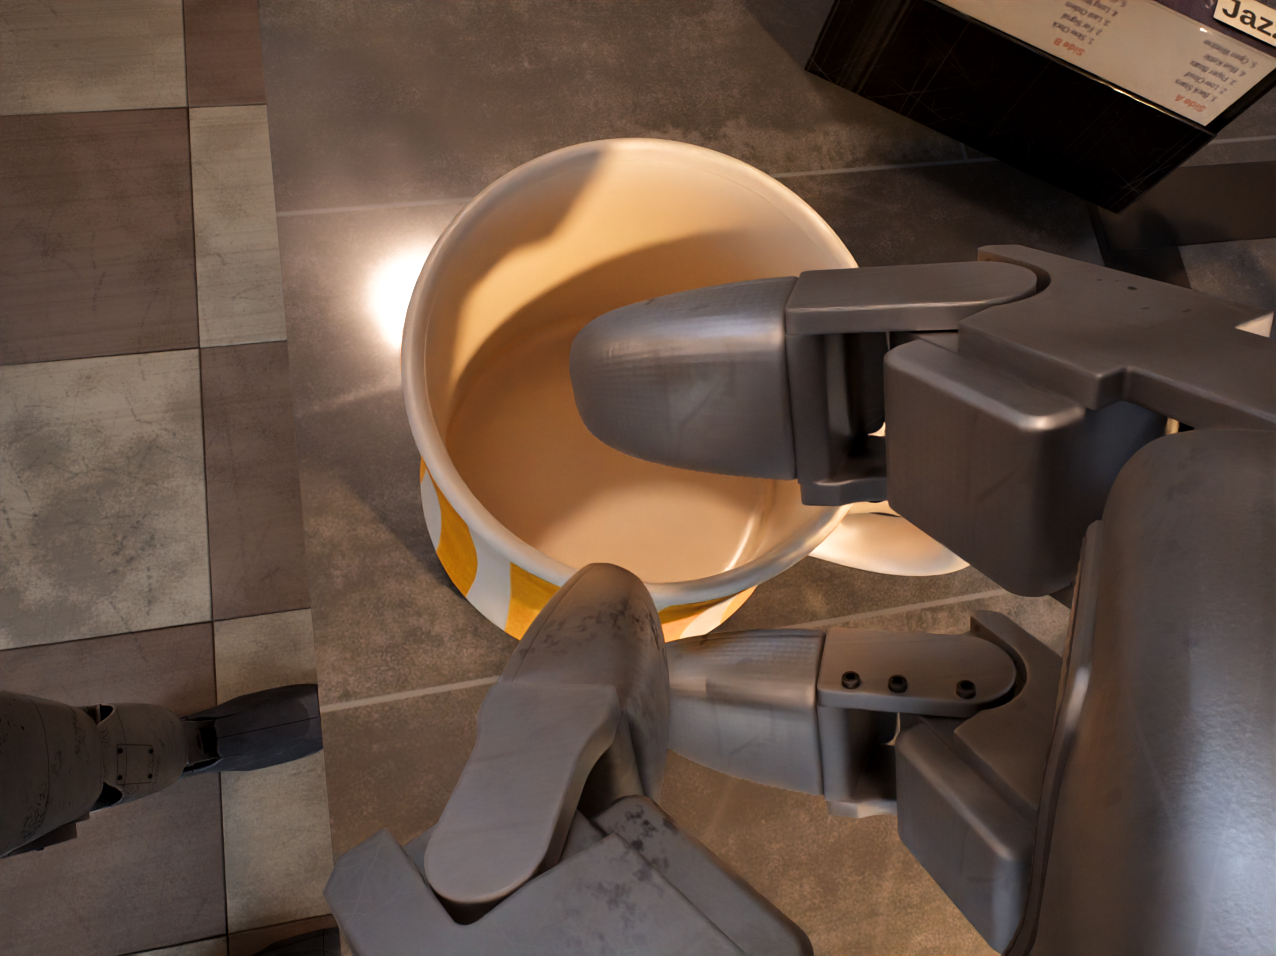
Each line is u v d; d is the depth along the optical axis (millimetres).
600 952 69
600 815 83
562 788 83
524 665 100
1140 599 54
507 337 224
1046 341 85
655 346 111
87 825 879
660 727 106
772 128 277
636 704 99
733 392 108
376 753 219
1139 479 63
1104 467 84
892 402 98
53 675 905
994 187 284
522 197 157
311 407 237
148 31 1081
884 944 226
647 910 71
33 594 919
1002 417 82
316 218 249
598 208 174
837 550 215
